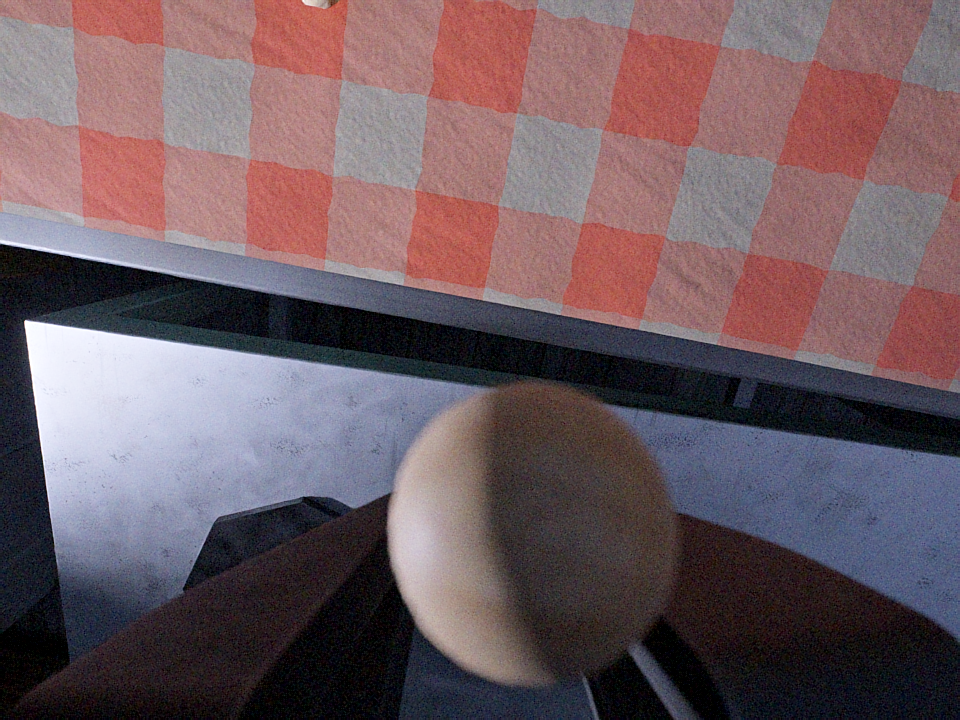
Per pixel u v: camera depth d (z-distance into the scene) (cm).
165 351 39.5
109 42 21.4
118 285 107.1
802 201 22.2
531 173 22.3
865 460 40.0
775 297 23.5
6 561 103.3
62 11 21.1
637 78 21.0
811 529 42.1
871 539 42.2
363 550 6.8
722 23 20.3
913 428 52.3
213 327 109.1
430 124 21.8
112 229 23.8
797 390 108.3
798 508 41.6
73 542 45.4
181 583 46.4
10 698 116.4
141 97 22.0
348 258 23.8
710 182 22.1
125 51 21.5
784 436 39.7
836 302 23.5
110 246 24.1
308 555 6.7
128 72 21.7
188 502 43.7
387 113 21.8
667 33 20.5
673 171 22.0
